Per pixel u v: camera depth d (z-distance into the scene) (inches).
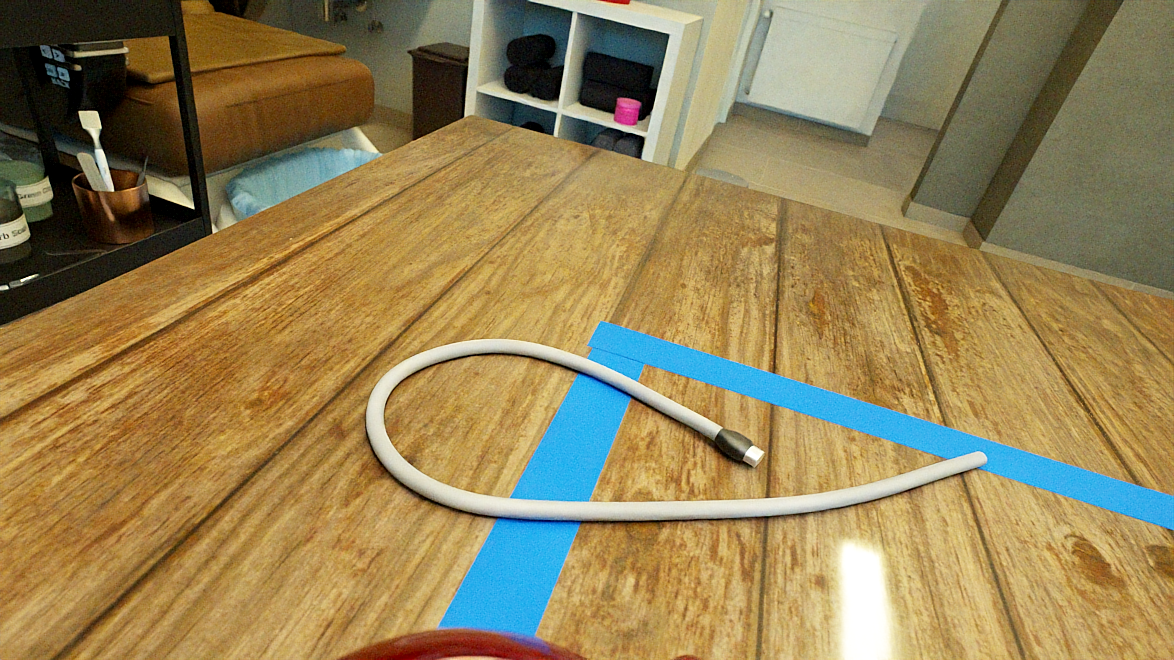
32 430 9.77
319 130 57.75
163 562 8.35
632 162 26.33
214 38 56.21
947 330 18.32
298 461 10.15
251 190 55.37
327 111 57.74
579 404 12.58
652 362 14.25
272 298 13.77
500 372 13.01
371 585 8.59
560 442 11.58
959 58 214.58
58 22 29.55
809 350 15.95
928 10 211.40
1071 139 106.66
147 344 11.84
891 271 21.35
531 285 16.23
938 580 10.41
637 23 86.21
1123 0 97.26
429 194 19.93
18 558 8.10
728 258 19.84
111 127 46.84
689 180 25.67
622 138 96.51
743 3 129.57
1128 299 23.08
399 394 11.91
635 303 16.40
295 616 8.06
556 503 9.97
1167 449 15.02
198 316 12.80
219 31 58.69
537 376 13.11
